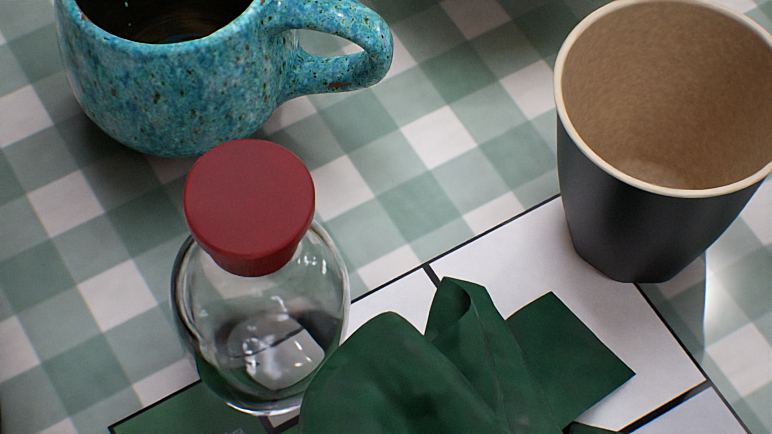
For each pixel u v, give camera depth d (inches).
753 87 22.49
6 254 23.99
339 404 19.03
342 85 23.70
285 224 18.60
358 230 24.36
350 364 19.32
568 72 22.06
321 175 24.88
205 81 22.36
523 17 26.66
